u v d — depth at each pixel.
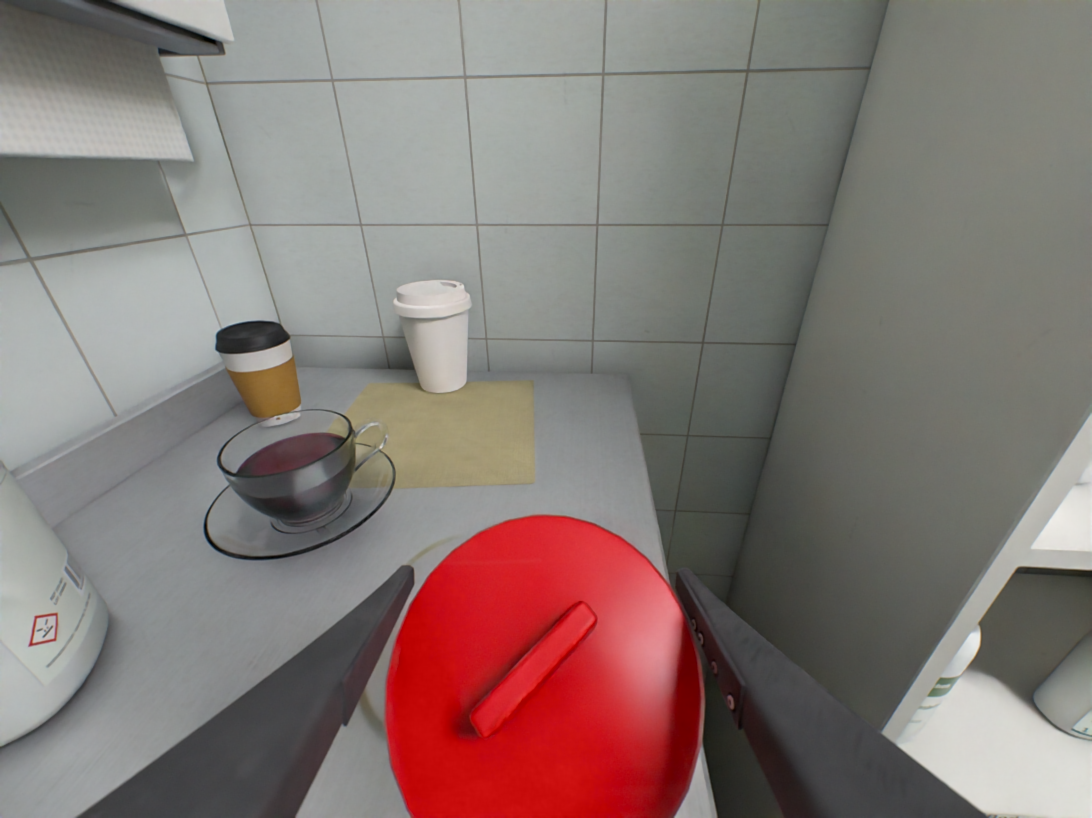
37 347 0.347
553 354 0.615
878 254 0.420
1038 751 0.509
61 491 0.349
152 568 0.308
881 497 0.407
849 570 0.452
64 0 0.261
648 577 0.149
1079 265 0.249
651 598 0.145
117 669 0.245
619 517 0.350
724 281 0.552
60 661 0.221
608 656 0.136
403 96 0.484
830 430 0.493
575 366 0.621
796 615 0.557
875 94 0.431
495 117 0.487
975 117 0.319
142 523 0.348
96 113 0.322
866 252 0.438
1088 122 0.247
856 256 0.454
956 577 0.324
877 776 0.082
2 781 0.200
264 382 0.443
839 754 0.087
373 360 0.640
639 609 0.143
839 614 0.467
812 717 0.095
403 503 0.367
